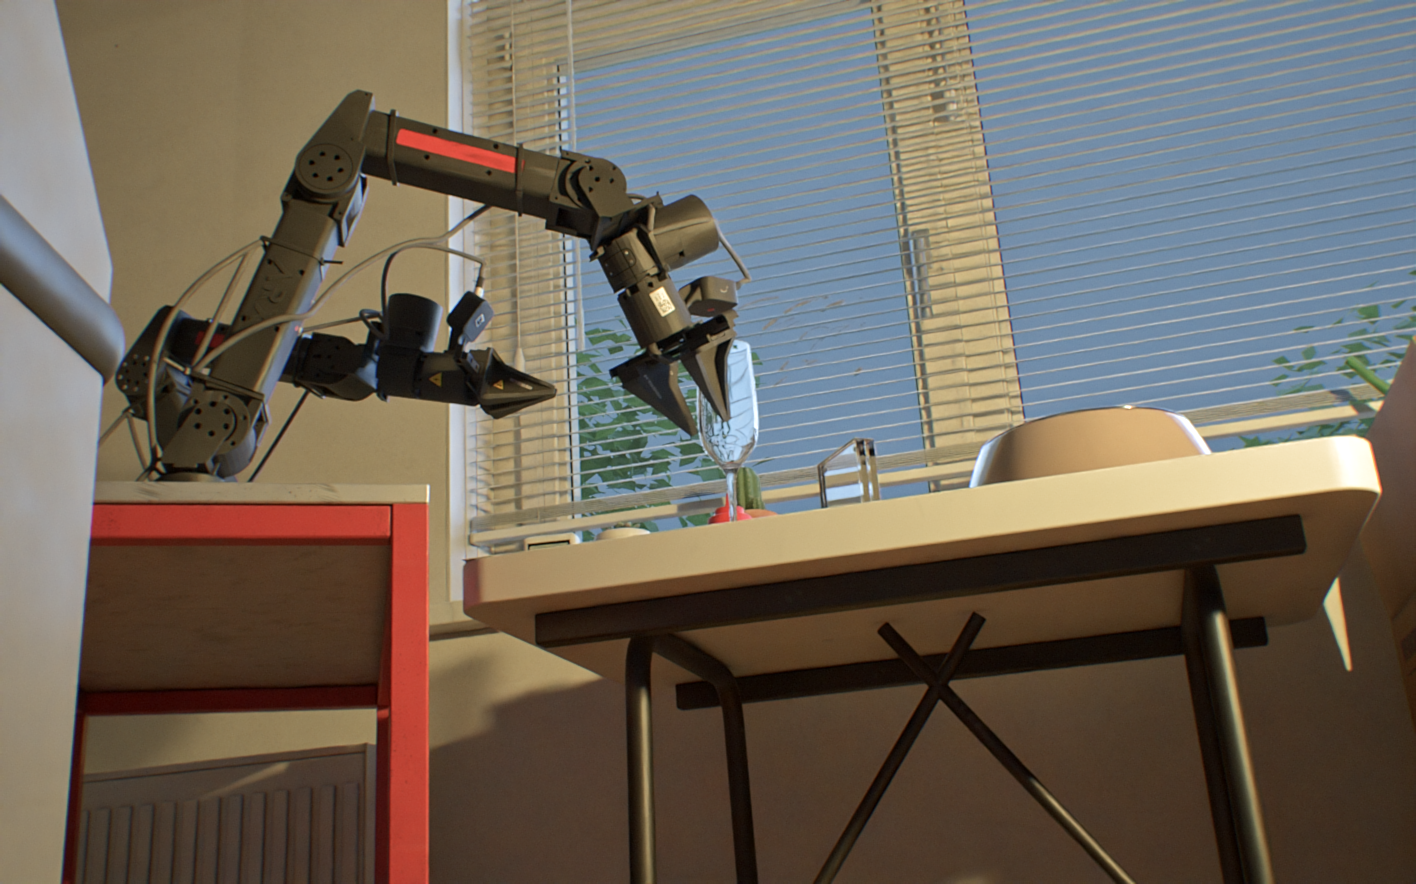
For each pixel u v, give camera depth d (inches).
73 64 101.90
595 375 86.47
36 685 20.01
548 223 56.80
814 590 51.16
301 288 52.15
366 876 71.84
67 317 21.35
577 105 92.91
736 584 51.68
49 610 20.55
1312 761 66.59
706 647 61.93
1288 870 65.47
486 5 101.91
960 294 85.43
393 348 65.03
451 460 84.01
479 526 84.67
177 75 98.90
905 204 87.64
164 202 95.71
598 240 56.82
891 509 48.93
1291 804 66.27
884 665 67.12
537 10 95.65
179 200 95.41
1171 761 68.23
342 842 72.65
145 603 53.33
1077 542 49.24
